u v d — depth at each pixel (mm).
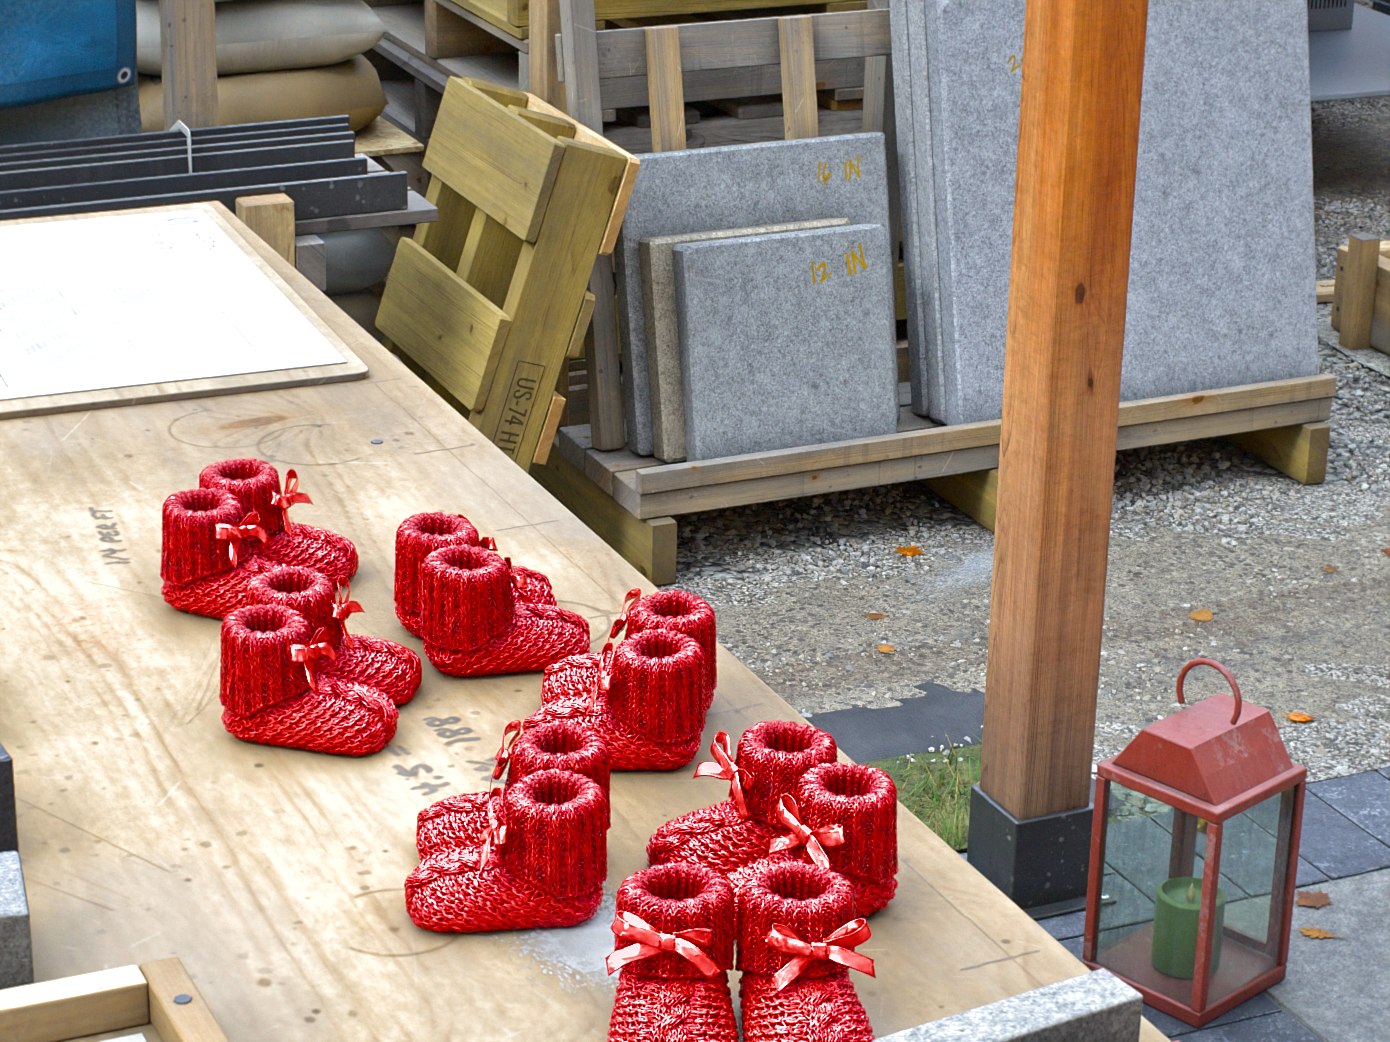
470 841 1540
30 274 2455
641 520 4111
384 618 1848
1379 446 4703
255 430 2150
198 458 2096
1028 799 3254
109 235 2561
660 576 4114
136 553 1935
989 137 4246
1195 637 3994
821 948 1388
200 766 1657
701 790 1643
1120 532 4336
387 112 4880
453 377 4031
